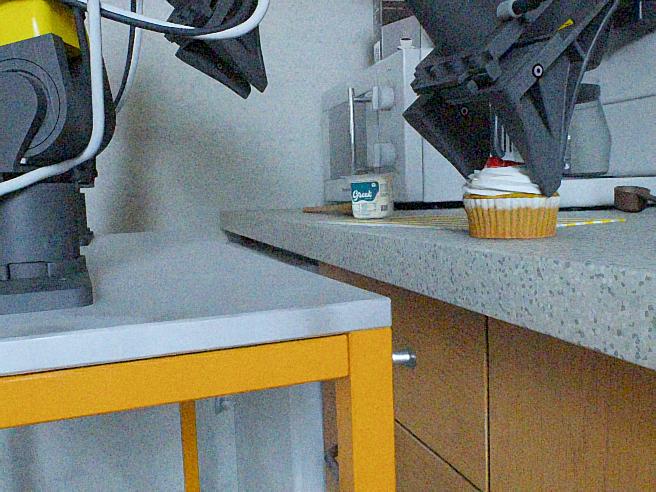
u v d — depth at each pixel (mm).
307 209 1064
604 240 362
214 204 1362
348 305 308
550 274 285
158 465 1366
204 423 1392
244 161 1376
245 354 292
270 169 1395
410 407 542
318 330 303
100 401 269
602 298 254
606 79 883
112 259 576
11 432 1268
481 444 430
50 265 376
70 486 1312
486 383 422
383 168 1062
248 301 321
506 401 397
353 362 312
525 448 380
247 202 1385
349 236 550
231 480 1421
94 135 388
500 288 326
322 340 306
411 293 526
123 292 368
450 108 430
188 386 283
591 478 325
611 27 868
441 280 388
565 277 276
